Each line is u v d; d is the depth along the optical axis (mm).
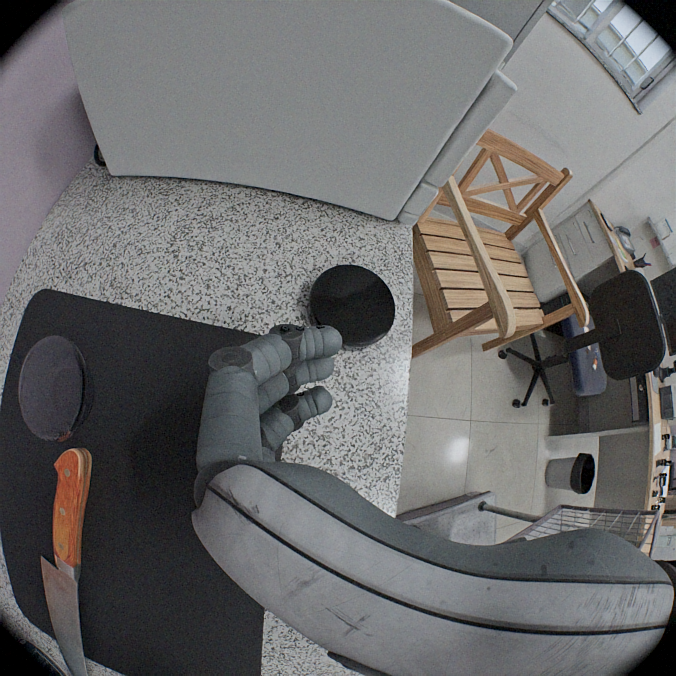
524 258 1737
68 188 183
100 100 105
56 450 122
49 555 83
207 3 59
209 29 79
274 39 95
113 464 138
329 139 177
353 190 228
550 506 1179
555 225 1372
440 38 84
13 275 141
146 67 93
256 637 119
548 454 1278
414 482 1036
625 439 896
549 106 676
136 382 162
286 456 181
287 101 144
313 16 79
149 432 155
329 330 111
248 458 54
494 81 103
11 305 133
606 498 879
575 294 777
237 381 75
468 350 1306
